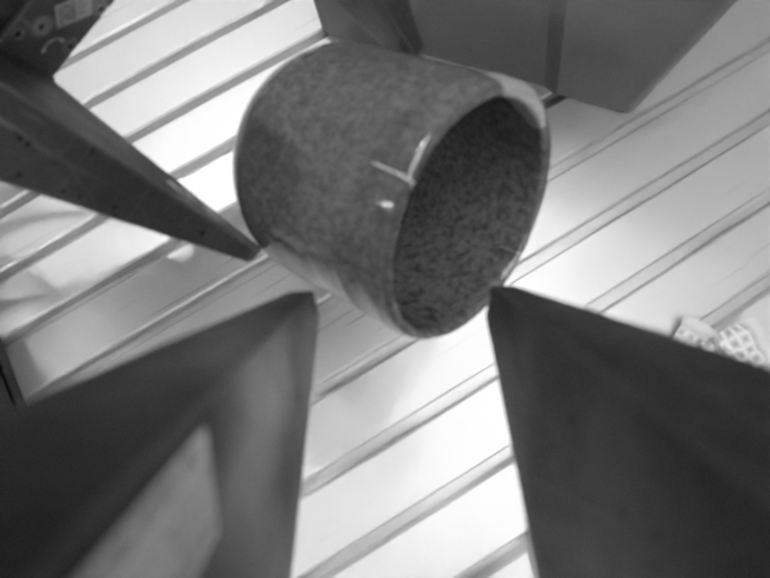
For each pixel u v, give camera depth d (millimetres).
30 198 345
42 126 99
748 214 322
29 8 122
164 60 360
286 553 70
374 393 296
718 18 234
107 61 359
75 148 105
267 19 361
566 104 334
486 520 277
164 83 352
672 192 316
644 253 308
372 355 313
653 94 333
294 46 357
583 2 251
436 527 277
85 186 110
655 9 240
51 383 308
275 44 355
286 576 69
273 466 65
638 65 281
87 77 357
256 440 57
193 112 346
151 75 355
